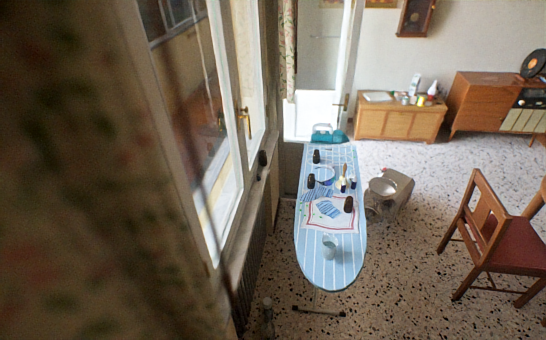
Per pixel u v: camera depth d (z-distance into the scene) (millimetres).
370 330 1799
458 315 1858
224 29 901
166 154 606
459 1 2838
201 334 512
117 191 272
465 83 3032
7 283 185
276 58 1893
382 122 3302
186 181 711
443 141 3456
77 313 229
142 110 271
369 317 1861
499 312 1867
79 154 248
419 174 2981
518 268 1621
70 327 231
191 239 412
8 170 150
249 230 1256
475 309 1886
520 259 1642
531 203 1944
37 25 181
